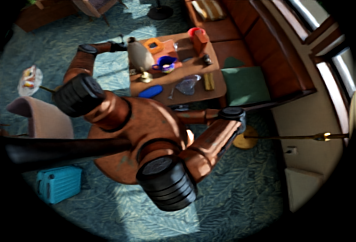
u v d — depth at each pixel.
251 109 1.089
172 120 0.503
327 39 0.637
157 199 0.253
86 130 1.638
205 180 1.387
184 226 1.214
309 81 0.844
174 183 0.256
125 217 1.273
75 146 0.215
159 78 0.993
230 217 1.216
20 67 2.090
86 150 0.238
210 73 0.943
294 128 1.114
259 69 1.177
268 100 1.107
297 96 0.871
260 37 1.128
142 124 0.490
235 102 1.115
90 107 0.380
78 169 1.378
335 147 0.678
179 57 1.038
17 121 1.732
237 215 1.217
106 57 1.968
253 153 1.443
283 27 1.000
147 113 0.503
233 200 1.285
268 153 1.426
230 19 1.508
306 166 0.952
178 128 0.499
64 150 0.186
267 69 1.132
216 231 1.165
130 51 0.802
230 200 1.288
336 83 0.706
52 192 0.948
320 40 0.701
